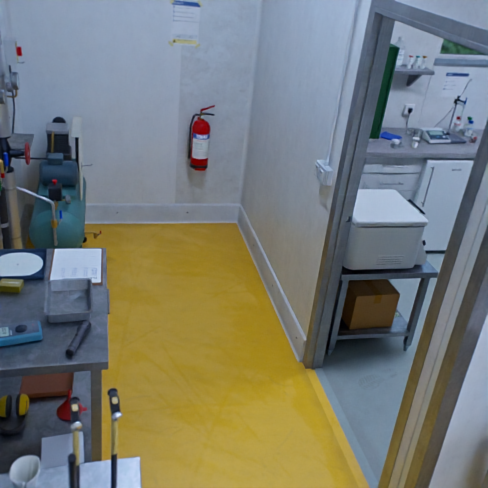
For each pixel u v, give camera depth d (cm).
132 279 429.9
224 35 451.4
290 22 381.4
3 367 208.2
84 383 295.7
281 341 383.2
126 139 473.7
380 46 272.4
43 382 293.5
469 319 201.0
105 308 243.4
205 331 384.3
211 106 464.8
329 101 318.3
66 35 428.8
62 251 278.6
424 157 462.8
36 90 442.3
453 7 209.1
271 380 349.7
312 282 347.6
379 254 344.2
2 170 274.1
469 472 241.8
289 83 384.6
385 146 466.4
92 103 454.9
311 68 344.7
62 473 177.5
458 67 505.8
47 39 427.6
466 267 202.1
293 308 383.2
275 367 360.2
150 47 444.3
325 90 323.8
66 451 256.3
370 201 356.9
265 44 438.7
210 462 293.6
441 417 222.3
